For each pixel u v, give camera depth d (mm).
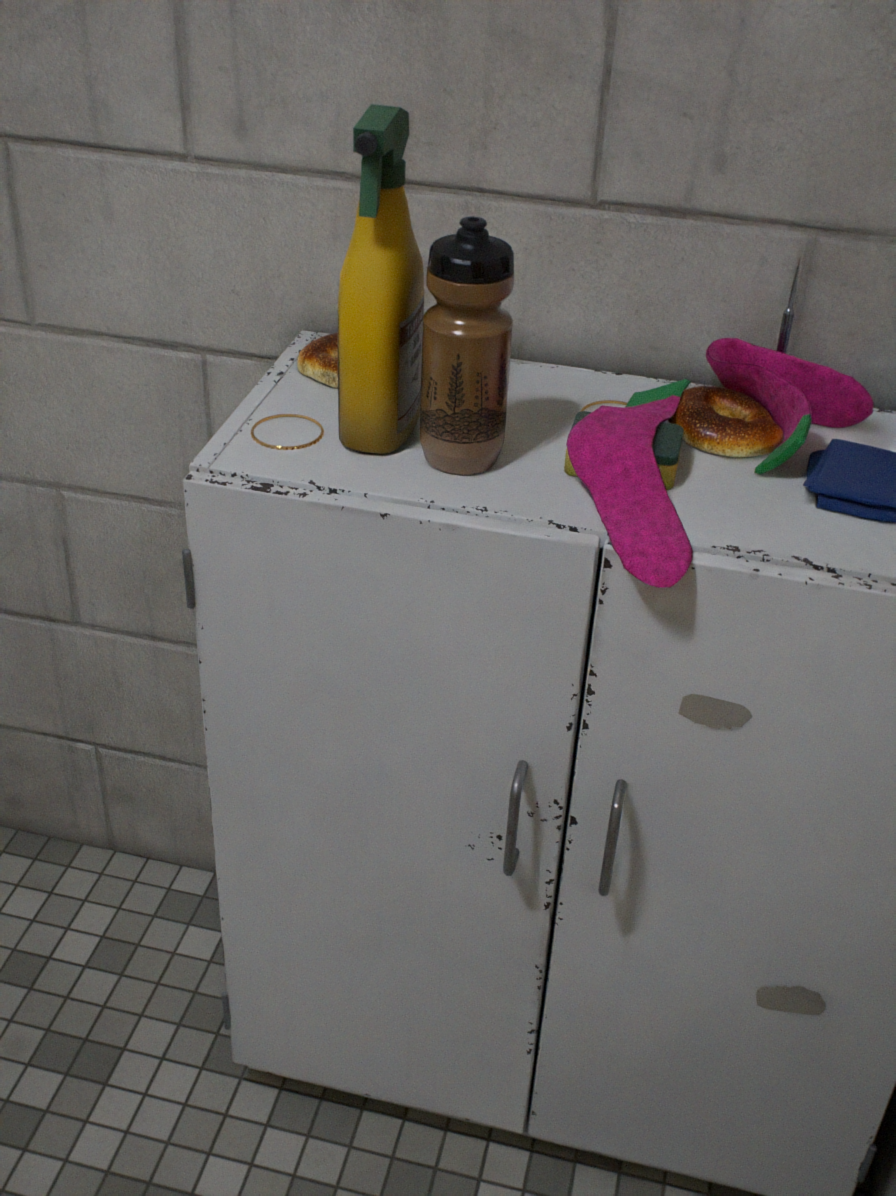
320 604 1138
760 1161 1411
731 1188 1513
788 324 1179
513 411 1216
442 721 1177
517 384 1263
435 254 1017
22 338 1458
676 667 1081
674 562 1013
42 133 1315
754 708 1084
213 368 1417
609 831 1149
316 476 1103
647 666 1088
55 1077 1602
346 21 1182
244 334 1385
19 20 1257
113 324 1418
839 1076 1306
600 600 1062
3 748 1845
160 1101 1580
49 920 1803
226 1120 1562
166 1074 1611
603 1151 1468
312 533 1097
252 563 1131
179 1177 1501
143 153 1304
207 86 1247
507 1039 1402
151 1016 1679
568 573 1056
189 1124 1556
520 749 1172
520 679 1128
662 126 1165
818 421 1203
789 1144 1383
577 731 1460
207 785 1783
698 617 1049
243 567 1136
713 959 1259
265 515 1099
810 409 1115
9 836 1930
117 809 1857
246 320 1375
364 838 1285
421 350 1146
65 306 1421
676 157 1177
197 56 1234
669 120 1161
